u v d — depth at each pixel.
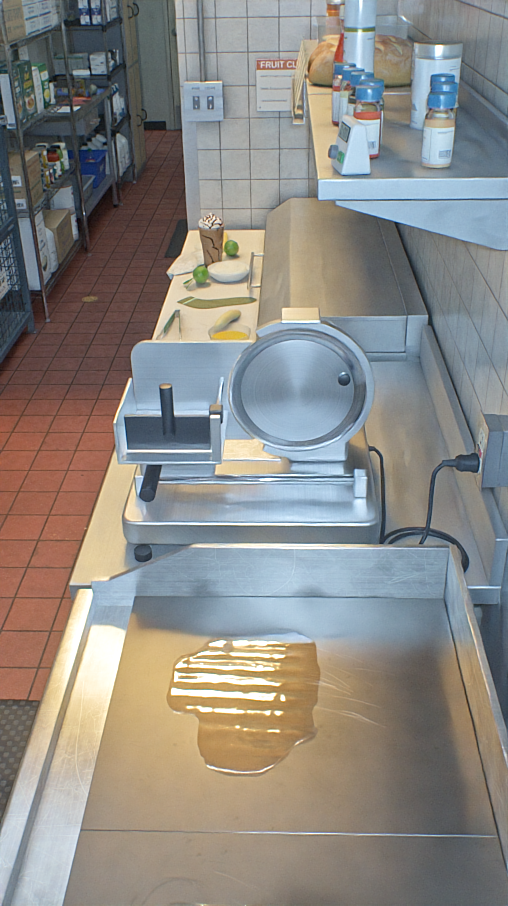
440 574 1.386
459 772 1.116
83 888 0.987
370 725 1.185
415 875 0.994
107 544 1.584
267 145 3.145
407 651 1.306
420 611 1.383
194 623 1.368
